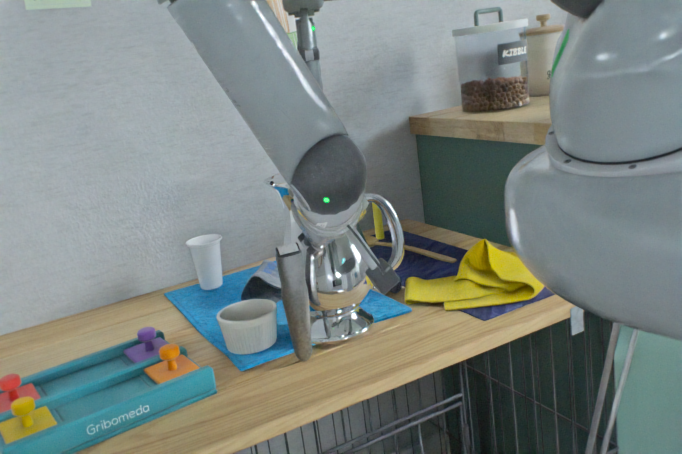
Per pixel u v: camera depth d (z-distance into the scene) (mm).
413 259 1353
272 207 1503
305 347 979
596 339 1270
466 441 1011
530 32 1599
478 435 1688
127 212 1363
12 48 1230
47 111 1271
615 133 527
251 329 1015
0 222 1262
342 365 962
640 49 497
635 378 1302
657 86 501
